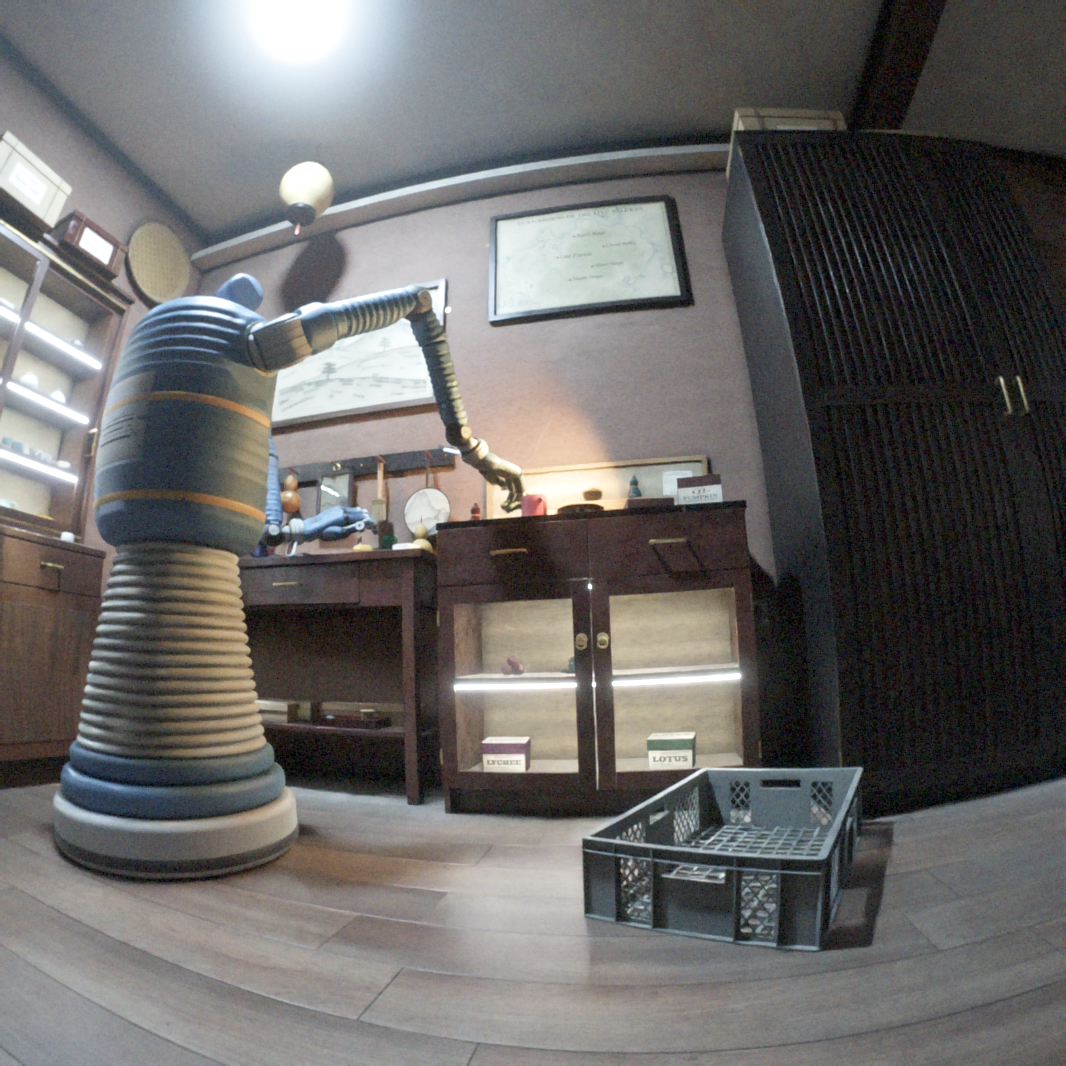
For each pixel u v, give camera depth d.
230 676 1.142
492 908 0.895
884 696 1.219
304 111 2.031
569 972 0.666
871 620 1.262
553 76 1.989
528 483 2.103
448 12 1.647
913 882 0.783
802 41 1.717
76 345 1.781
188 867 0.876
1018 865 0.719
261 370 1.295
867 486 1.327
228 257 2.650
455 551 1.674
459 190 2.403
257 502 1.265
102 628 1.041
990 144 2.031
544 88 2.052
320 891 0.926
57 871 0.766
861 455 1.345
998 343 1.319
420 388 2.267
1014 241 1.367
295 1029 0.488
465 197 2.453
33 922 0.561
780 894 0.689
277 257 2.615
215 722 1.065
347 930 0.775
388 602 1.775
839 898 0.784
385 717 1.825
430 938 0.770
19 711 1.258
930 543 1.268
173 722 0.996
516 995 0.608
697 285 2.163
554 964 0.691
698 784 1.295
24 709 1.278
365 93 1.992
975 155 1.453
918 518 1.286
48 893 0.669
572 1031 0.522
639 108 2.161
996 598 1.206
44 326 1.721
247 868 0.977
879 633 1.251
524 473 2.107
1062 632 1.140
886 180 1.486
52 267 1.537
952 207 1.425
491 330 2.277
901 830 1.048
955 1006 0.424
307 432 2.337
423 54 1.833
